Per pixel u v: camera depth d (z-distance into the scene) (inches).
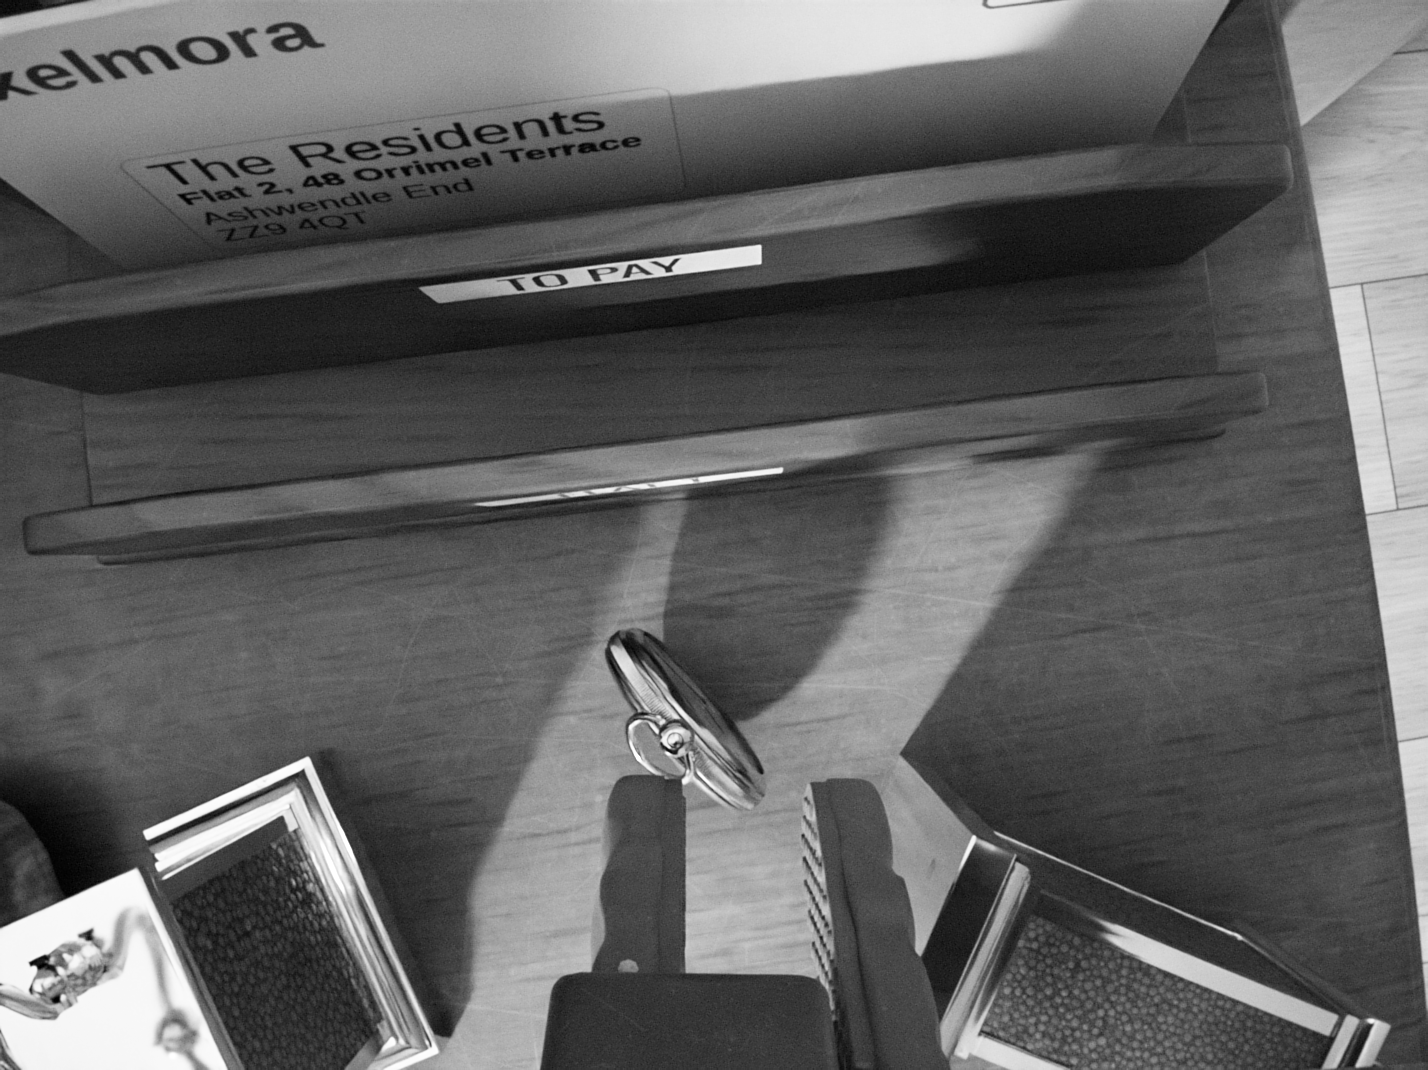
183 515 9.57
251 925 9.83
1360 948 11.47
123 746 12.07
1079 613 11.64
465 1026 11.87
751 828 11.76
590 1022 5.42
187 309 8.70
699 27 8.15
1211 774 11.56
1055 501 11.66
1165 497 11.61
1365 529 11.56
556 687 11.87
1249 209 9.31
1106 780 11.60
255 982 9.51
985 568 11.69
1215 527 11.59
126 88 8.09
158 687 12.06
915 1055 6.89
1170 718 11.58
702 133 9.55
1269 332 11.59
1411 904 11.47
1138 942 9.12
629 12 7.90
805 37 8.40
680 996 5.57
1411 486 42.96
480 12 7.73
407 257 8.56
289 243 10.71
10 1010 7.75
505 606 11.90
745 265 9.19
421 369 11.50
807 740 11.74
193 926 9.03
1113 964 9.13
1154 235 9.87
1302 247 11.58
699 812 11.79
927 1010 7.22
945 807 9.62
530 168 9.82
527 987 11.84
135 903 8.47
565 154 9.65
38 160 8.84
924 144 10.13
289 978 10.02
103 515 9.74
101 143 8.73
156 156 9.01
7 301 8.85
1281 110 11.61
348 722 11.96
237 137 8.88
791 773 11.75
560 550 11.88
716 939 11.76
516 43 8.11
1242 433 11.59
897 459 10.43
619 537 11.86
